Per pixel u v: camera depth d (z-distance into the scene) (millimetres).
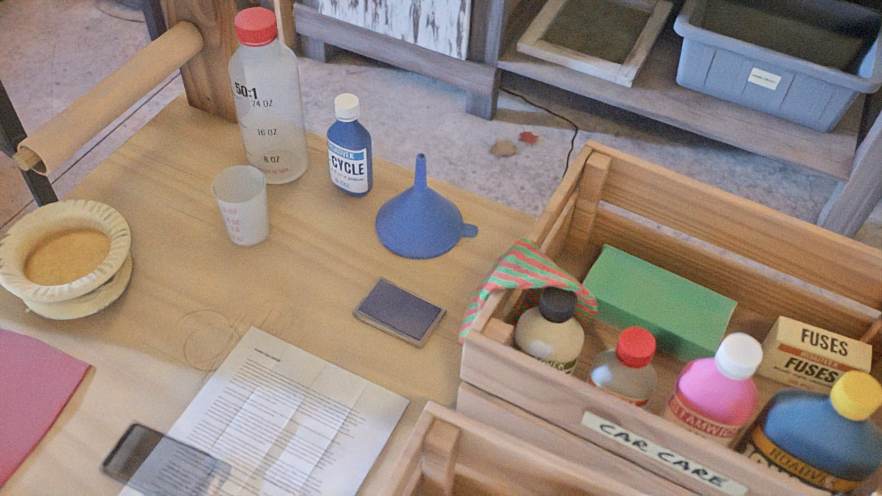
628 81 2101
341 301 939
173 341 894
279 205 1036
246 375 868
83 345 886
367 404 850
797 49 2200
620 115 2378
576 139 2300
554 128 2328
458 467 729
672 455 675
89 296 877
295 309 929
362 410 845
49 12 2626
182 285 945
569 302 732
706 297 898
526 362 695
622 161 873
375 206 1041
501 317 808
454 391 866
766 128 2026
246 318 918
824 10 2101
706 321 876
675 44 2251
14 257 872
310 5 2343
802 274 855
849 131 2032
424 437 648
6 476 781
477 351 717
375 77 2454
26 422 820
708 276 928
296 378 867
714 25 2266
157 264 965
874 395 619
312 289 949
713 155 2278
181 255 975
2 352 874
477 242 1006
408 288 955
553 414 727
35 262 930
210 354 885
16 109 2303
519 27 2355
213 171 1072
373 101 2379
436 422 657
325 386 862
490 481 721
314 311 928
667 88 2118
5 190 2090
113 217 909
